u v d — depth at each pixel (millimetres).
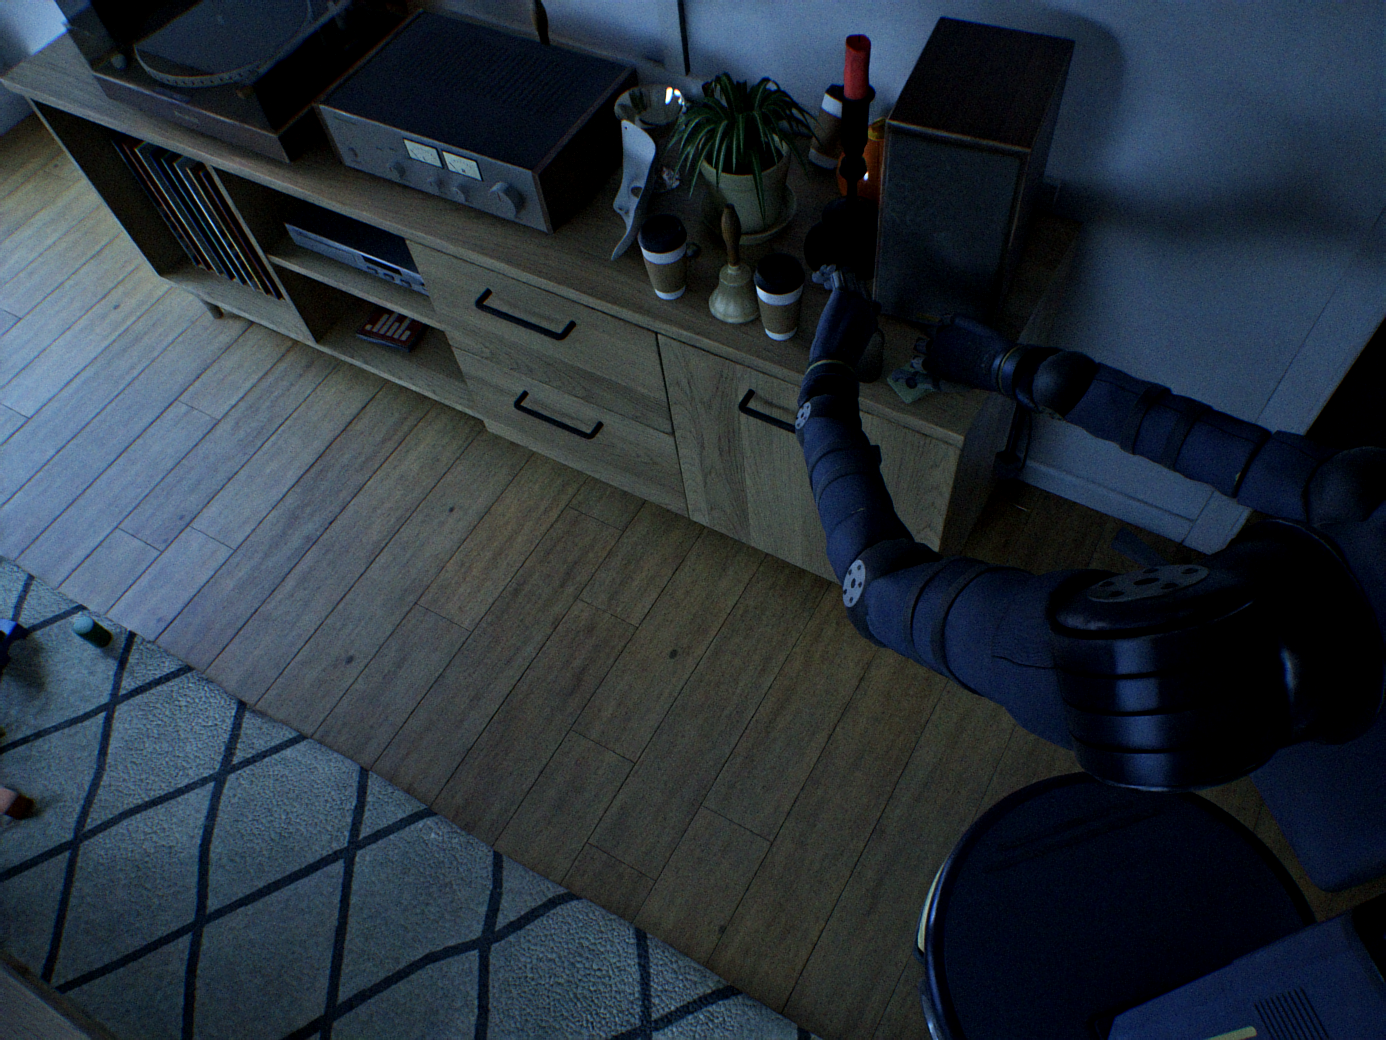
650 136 1366
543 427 1798
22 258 2459
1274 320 1416
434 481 2043
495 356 1675
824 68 1452
